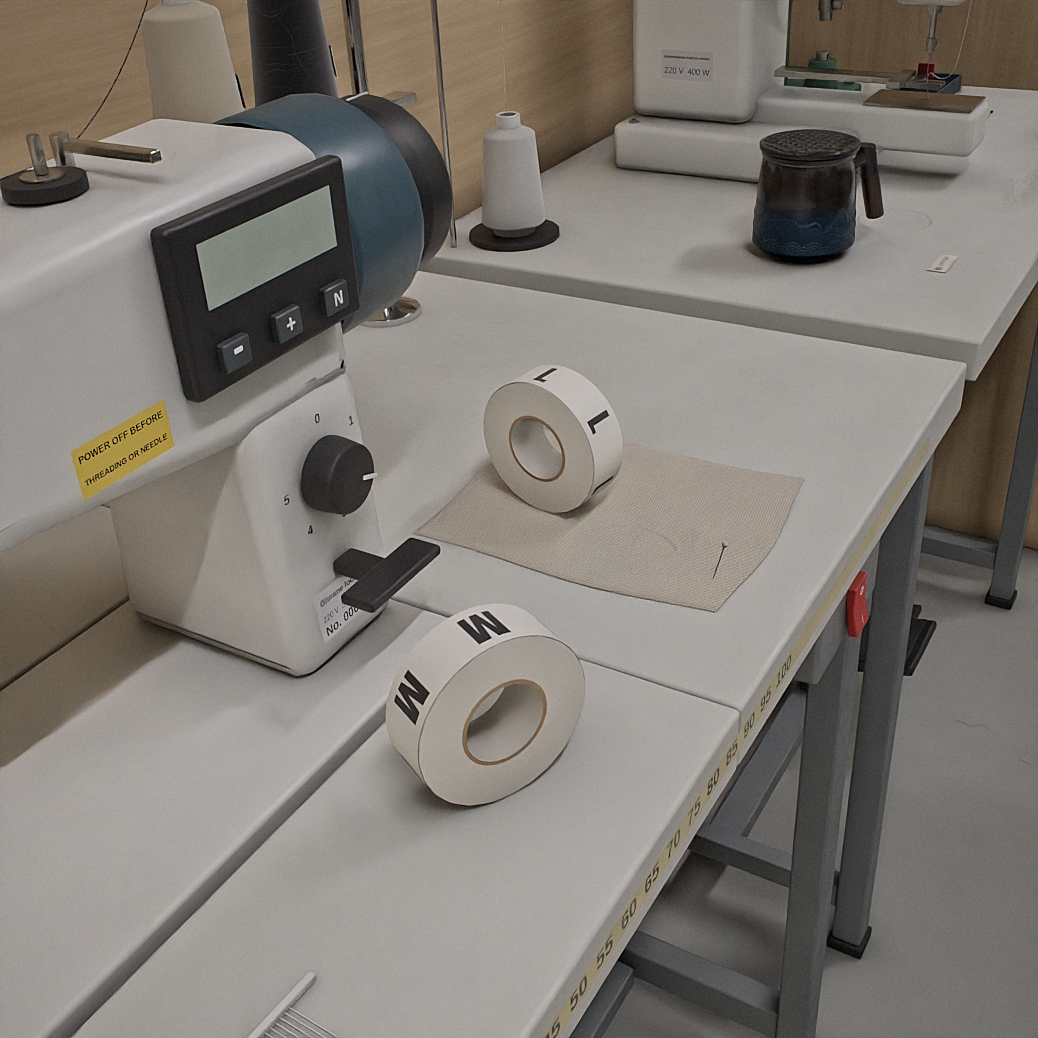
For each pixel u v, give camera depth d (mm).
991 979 1348
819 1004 1333
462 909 508
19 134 823
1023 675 1776
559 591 698
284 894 520
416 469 827
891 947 1390
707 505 767
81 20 844
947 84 1580
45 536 779
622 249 1170
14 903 519
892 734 1231
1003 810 1557
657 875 548
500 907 508
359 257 589
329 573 627
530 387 730
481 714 611
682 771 570
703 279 1093
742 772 1520
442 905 511
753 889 1471
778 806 1583
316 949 495
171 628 671
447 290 1104
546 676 542
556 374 738
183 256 487
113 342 479
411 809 558
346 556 626
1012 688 1753
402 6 1136
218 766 584
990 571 1999
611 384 922
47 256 451
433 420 887
